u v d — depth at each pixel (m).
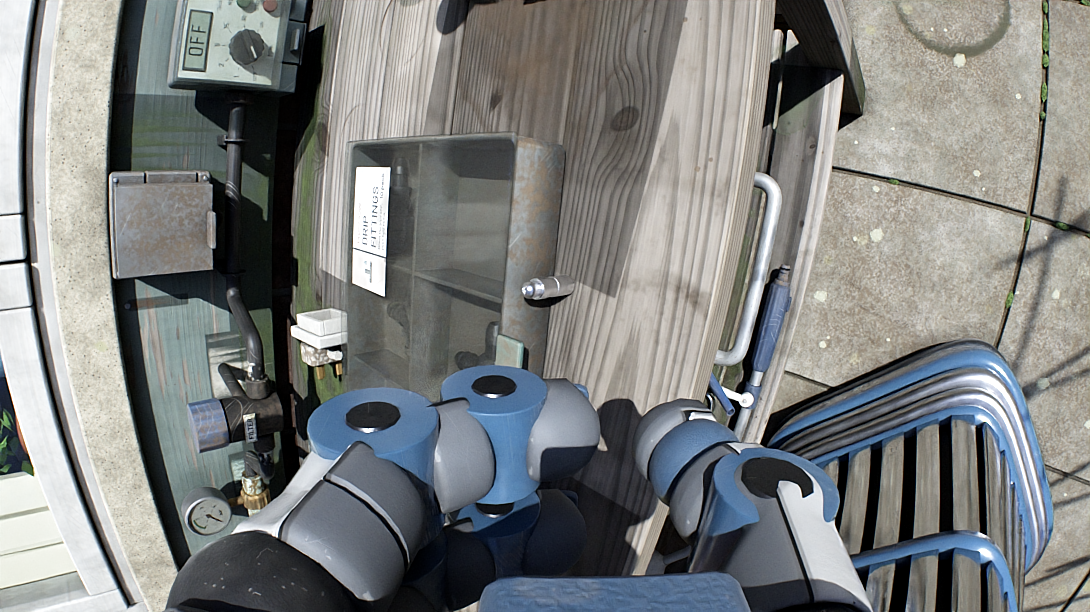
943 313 0.707
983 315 0.649
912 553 0.356
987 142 0.604
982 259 0.643
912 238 0.738
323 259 0.508
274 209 0.570
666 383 0.239
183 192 0.389
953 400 0.552
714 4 0.193
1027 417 0.511
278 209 0.575
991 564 0.290
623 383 0.258
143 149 0.412
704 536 0.083
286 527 0.051
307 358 0.451
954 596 0.269
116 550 0.528
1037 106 0.518
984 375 0.540
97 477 0.426
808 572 0.057
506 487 0.088
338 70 0.451
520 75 0.282
